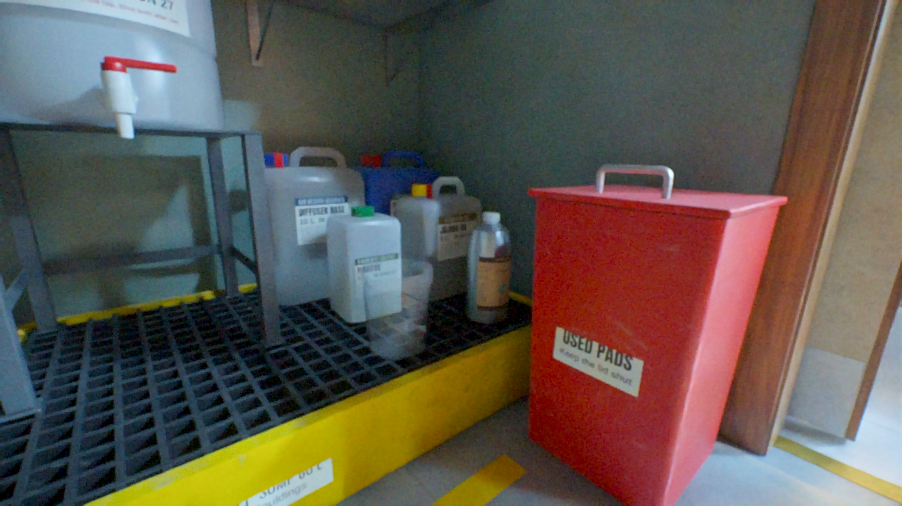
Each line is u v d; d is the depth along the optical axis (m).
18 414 0.489
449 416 0.657
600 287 0.520
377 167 0.996
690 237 0.426
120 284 0.835
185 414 0.525
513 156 0.972
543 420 0.642
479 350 0.677
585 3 0.776
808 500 0.570
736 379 0.665
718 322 0.475
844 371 0.670
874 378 0.643
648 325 0.479
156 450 0.444
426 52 1.165
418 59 1.191
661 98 0.696
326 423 0.498
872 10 0.491
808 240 0.569
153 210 0.846
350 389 0.582
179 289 0.907
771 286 0.610
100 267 0.758
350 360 0.663
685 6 0.648
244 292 0.938
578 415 0.586
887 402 0.811
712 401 0.561
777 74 0.573
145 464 0.439
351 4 0.926
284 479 0.478
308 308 0.851
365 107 1.112
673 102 0.683
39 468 0.413
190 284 0.920
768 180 0.599
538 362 0.628
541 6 0.851
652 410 0.494
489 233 0.755
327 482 0.519
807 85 0.546
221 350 0.679
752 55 0.592
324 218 0.867
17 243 0.667
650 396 0.493
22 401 0.491
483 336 0.740
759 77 0.589
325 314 0.827
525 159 0.945
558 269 0.567
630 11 0.714
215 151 0.827
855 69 0.509
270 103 0.952
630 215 0.472
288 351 0.670
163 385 0.567
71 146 0.745
